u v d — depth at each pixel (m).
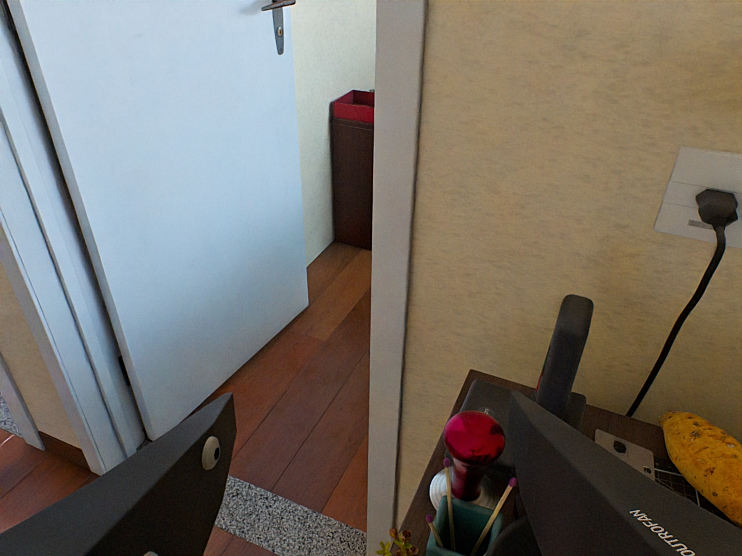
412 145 0.605
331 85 2.041
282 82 1.516
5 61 0.936
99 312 1.257
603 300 0.621
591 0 0.479
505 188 0.598
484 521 0.410
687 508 0.080
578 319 0.418
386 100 0.590
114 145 1.117
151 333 1.359
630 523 0.077
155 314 1.352
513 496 0.487
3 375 1.330
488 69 0.542
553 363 0.434
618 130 0.524
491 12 0.515
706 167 0.504
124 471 0.090
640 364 0.644
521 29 0.512
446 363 0.763
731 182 0.502
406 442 0.885
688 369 0.624
